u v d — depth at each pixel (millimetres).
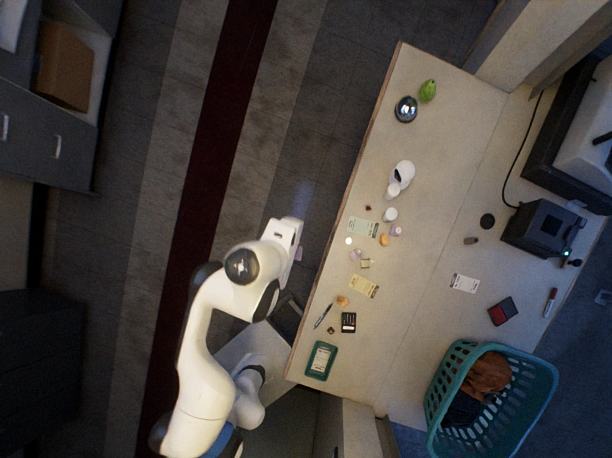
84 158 1559
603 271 1952
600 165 744
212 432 510
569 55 707
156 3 1485
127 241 1851
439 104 880
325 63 1592
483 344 848
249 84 1616
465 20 1535
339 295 1047
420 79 860
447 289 1047
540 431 2319
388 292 1047
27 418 1726
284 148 1716
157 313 1990
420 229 987
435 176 940
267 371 1192
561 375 2176
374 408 1181
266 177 1760
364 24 1539
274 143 1707
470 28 1547
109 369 2106
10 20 1059
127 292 1945
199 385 493
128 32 1521
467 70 974
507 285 1046
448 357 1066
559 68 745
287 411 1708
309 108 1657
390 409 1184
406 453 1515
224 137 1692
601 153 735
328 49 1572
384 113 886
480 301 1061
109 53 1509
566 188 891
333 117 1673
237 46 1559
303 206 1811
